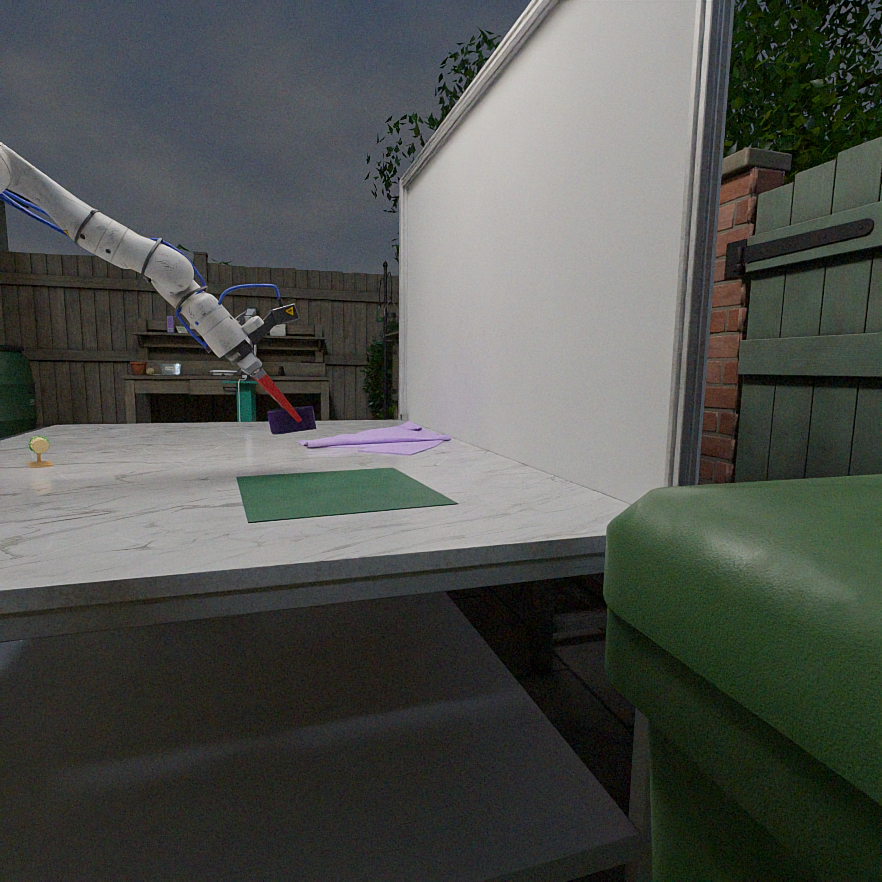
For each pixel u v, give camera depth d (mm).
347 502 900
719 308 1643
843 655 165
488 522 801
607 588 286
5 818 862
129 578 573
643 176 871
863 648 162
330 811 885
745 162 1508
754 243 1489
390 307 4901
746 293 1555
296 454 1395
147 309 4341
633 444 912
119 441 1585
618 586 273
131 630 1477
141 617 590
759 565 206
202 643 1413
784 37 2081
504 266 1375
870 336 1207
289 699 1181
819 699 173
